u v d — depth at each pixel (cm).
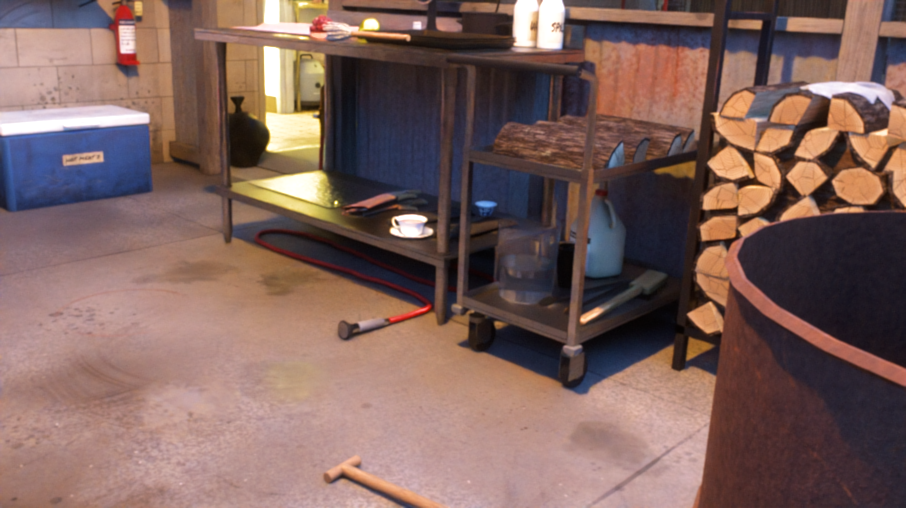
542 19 293.3
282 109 755.9
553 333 238.3
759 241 83.9
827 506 57.8
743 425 67.1
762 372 63.7
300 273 335.4
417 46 281.2
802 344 59.1
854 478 55.7
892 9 245.6
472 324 266.1
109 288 310.9
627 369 259.5
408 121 390.5
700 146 240.8
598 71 316.8
